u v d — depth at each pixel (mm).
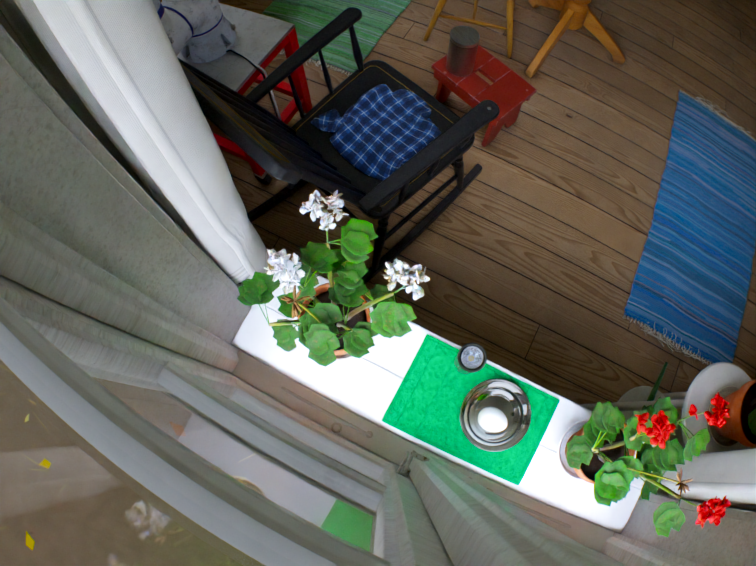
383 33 2196
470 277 1828
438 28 2203
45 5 278
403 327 695
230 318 902
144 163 512
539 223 1881
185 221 659
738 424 805
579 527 803
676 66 2129
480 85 1783
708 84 2095
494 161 1968
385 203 1480
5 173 306
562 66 2118
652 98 2059
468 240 1871
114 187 449
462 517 290
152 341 583
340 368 934
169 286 644
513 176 1945
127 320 509
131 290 513
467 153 1983
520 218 1890
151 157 511
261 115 1265
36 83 301
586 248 1843
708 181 1910
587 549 197
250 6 2313
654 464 642
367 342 774
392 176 1240
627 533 784
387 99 1558
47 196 364
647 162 1951
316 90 2109
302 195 1954
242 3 2326
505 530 224
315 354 686
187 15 1228
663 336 1716
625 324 1745
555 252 1843
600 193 1911
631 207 1889
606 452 771
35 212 358
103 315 461
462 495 357
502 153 1978
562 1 1955
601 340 1733
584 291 1792
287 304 793
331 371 933
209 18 1319
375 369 931
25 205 343
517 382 907
